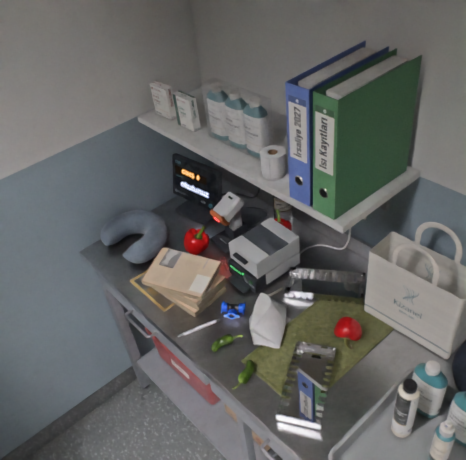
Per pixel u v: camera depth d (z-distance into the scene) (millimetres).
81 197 1856
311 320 1550
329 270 1664
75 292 2034
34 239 1807
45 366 2105
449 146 1299
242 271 1654
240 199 1746
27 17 1470
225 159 1545
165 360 2291
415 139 1366
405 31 1232
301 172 1288
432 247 1511
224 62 1813
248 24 1625
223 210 1746
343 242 1770
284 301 1604
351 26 1339
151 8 1706
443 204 1402
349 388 1372
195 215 1977
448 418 1217
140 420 2352
